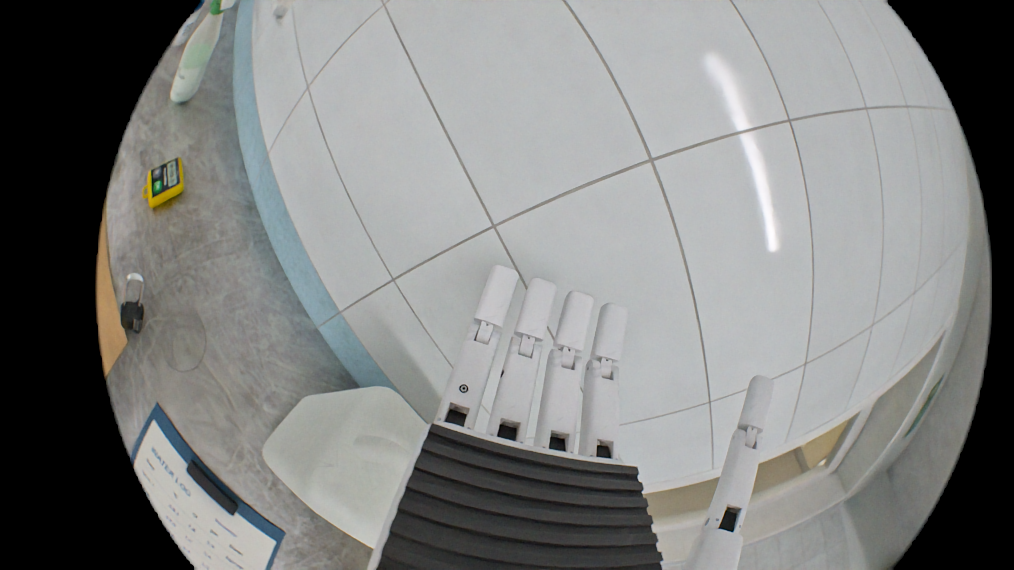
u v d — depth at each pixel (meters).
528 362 0.119
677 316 0.216
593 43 0.137
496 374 0.282
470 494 0.059
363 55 0.153
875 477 0.359
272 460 0.141
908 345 0.151
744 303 0.198
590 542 0.052
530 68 0.152
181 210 0.117
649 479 0.341
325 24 0.131
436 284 0.245
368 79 0.165
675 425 0.276
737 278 0.191
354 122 0.185
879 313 0.158
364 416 0.164
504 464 0.071
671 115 0.151
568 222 0.199
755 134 0.140
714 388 0.243
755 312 0.199
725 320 0.209
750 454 0.086
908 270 0.122
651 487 0.347
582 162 0.178
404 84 0.166
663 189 0.175
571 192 0.189
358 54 0.153
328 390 0.310
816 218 0.151
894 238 0.121
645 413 0.273
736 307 0.201
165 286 0.094
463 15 0.134
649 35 0.126
